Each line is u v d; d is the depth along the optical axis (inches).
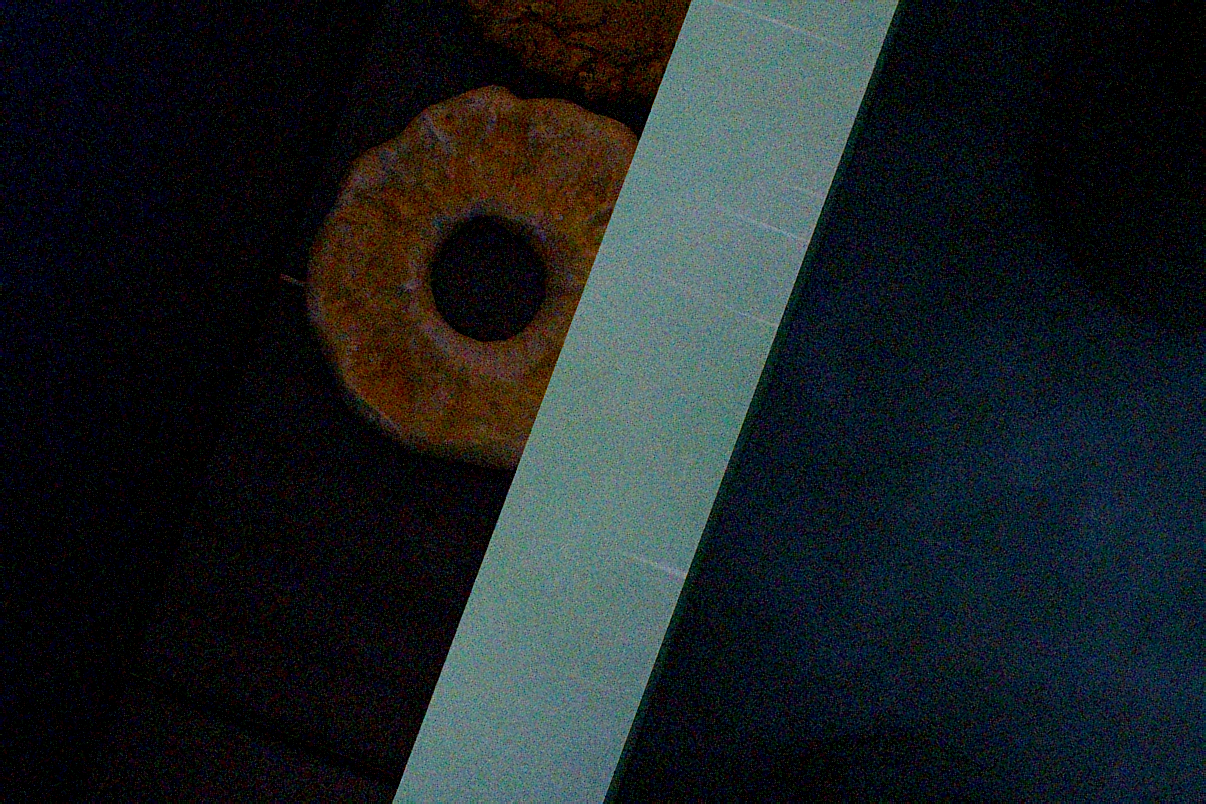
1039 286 18.97
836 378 18.97
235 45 14.90
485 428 18.81
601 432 5.74
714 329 5.75
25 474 13.68
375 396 18.88
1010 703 18.77
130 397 15.59
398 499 19.18
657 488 5.73
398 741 19.06
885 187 19.05
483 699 5.71
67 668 16.72
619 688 5.70
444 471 19.18
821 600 18.86
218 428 19.03
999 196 19.02
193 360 17.12
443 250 19.30
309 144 18.45
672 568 5.72
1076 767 18.73
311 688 19.10
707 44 5.79
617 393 5.74
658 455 5.73
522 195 18.92
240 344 18.65
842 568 18.88
